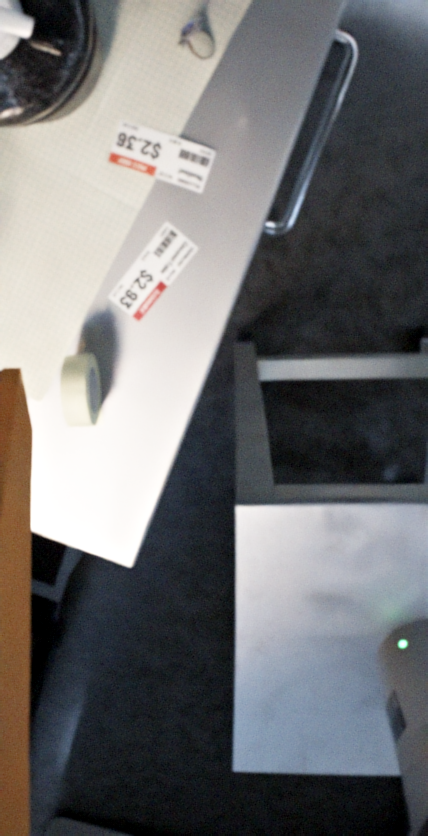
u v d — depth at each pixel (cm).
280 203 118.3
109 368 53.2
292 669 71.4
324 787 183.0
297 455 140.7
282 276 124.5
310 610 67.6
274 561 65.8
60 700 185.7
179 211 46.6
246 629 70.1
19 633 7.4
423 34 99.9
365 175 112.9
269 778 185.1
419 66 102.4
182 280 48.9
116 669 176.8
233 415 139.5
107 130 44.8
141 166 45.5
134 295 50.0
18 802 6.3
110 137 45.0
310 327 127.9
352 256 120.1
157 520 154.3
